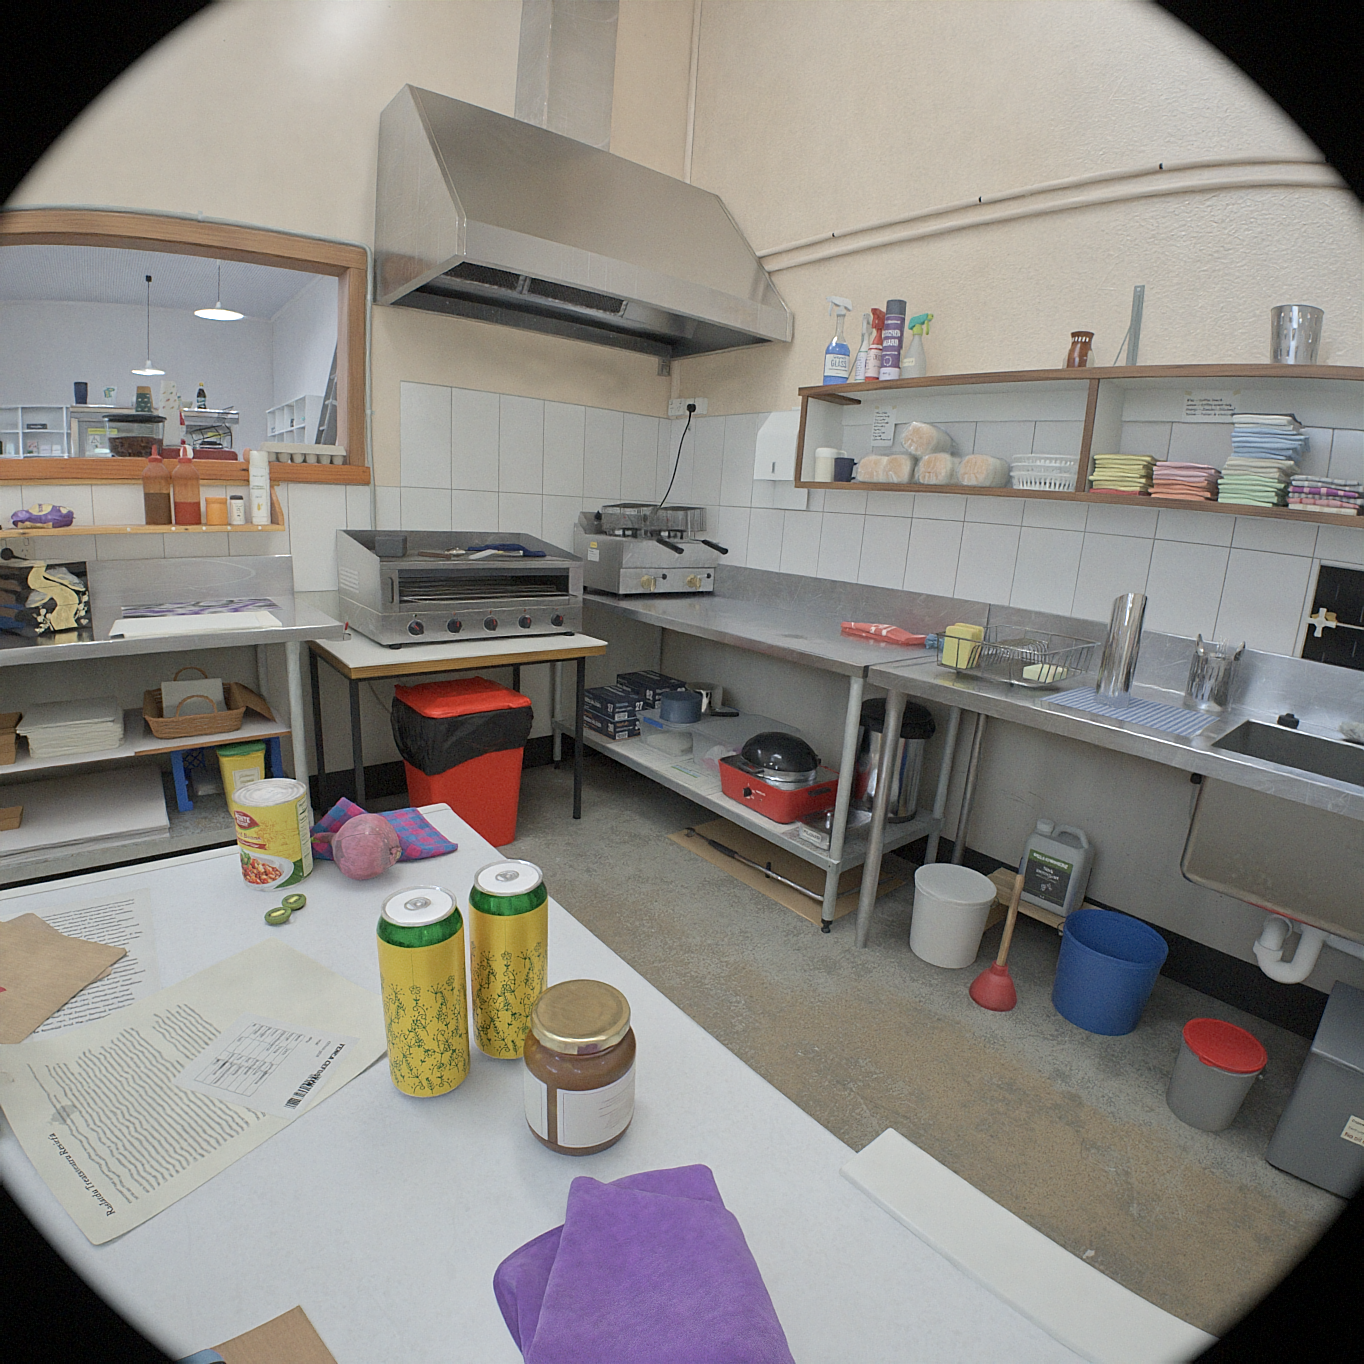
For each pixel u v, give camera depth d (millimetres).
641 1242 392
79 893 701
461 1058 509
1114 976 1811
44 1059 467
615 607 2960
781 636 2438
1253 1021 1904
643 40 3009
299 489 2625
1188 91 1718
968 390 2343
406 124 2256
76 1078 464
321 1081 506
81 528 2058
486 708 2538
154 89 1944
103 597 2256
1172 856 2095
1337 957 1752
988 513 2431
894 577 2749
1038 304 2201
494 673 3338
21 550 2088
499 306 2928
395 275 2422
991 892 2146
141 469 2254
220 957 633
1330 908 1311
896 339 2408
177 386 9981
